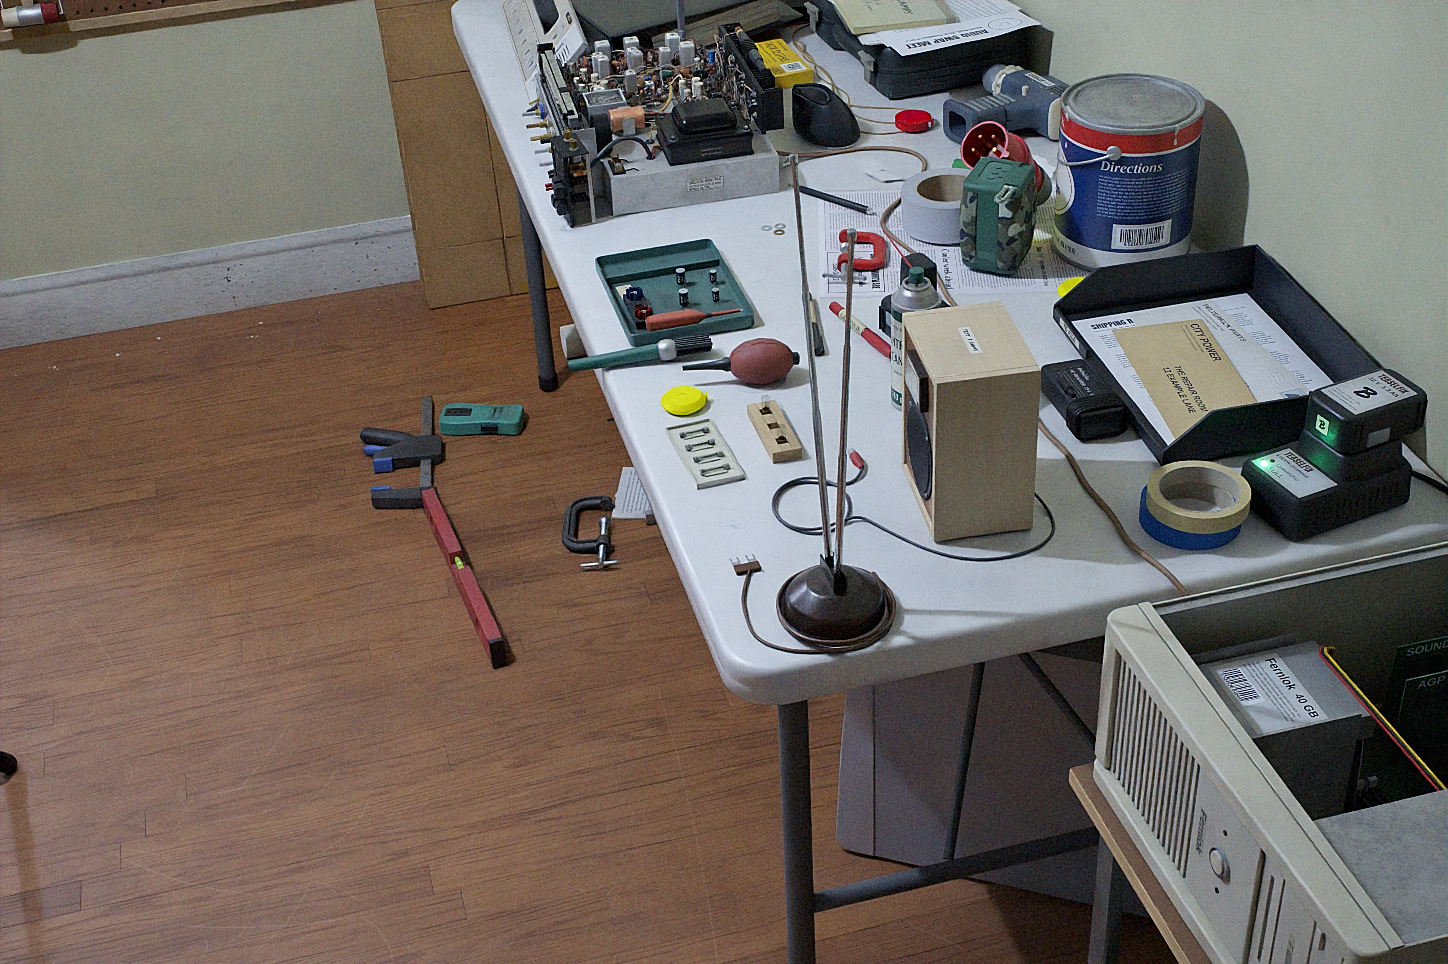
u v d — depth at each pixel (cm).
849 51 278.6
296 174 373.5
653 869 251.2
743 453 198.9
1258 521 184.5
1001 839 240.2
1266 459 185.1
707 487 194.1
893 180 250.6
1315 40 201.1
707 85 261.6
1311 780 158.8
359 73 365.7
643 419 205.4
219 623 299.5
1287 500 180.0
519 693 281.9
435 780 267.4
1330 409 179.8
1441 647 165.3
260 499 327.6
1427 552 166.4
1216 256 217.6
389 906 248.1
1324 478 182.0
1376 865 137.7
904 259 199.5
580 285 231.1
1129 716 162.0
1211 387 202.6
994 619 174.3
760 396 208.0
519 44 293.5
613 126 252.0
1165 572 177.3
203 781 269.6
